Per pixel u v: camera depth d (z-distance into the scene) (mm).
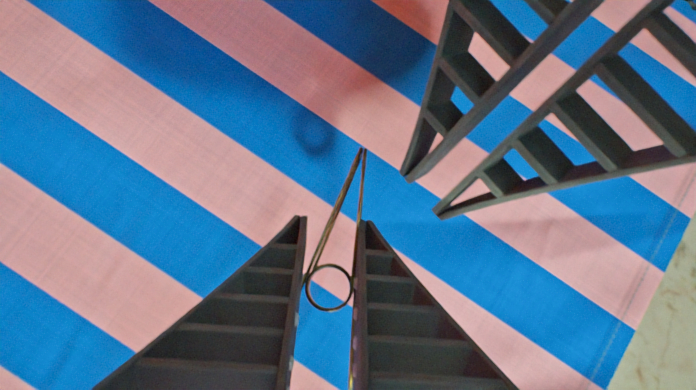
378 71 257
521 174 257
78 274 223
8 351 214
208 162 238
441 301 241
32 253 222
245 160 241
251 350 142
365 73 256
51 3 241
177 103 241
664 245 261
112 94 238
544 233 254
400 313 151
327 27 257
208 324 140
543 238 253
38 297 219
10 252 221
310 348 230
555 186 131
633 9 282
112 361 219
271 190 240
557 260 252
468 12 129
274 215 238
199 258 230
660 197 265
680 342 254
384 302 165
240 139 242
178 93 242
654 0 108
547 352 244
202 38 248
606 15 279
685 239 264
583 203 259
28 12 239
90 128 234
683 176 269
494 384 131
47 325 218
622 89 116
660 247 260
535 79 267
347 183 186
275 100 247
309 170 244
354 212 243
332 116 250
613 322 250
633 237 259
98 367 218
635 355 250
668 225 263
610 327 250
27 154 228
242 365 130
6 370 213
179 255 229
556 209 256
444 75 143
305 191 242
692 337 255
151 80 241
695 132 128
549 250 252
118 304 223
